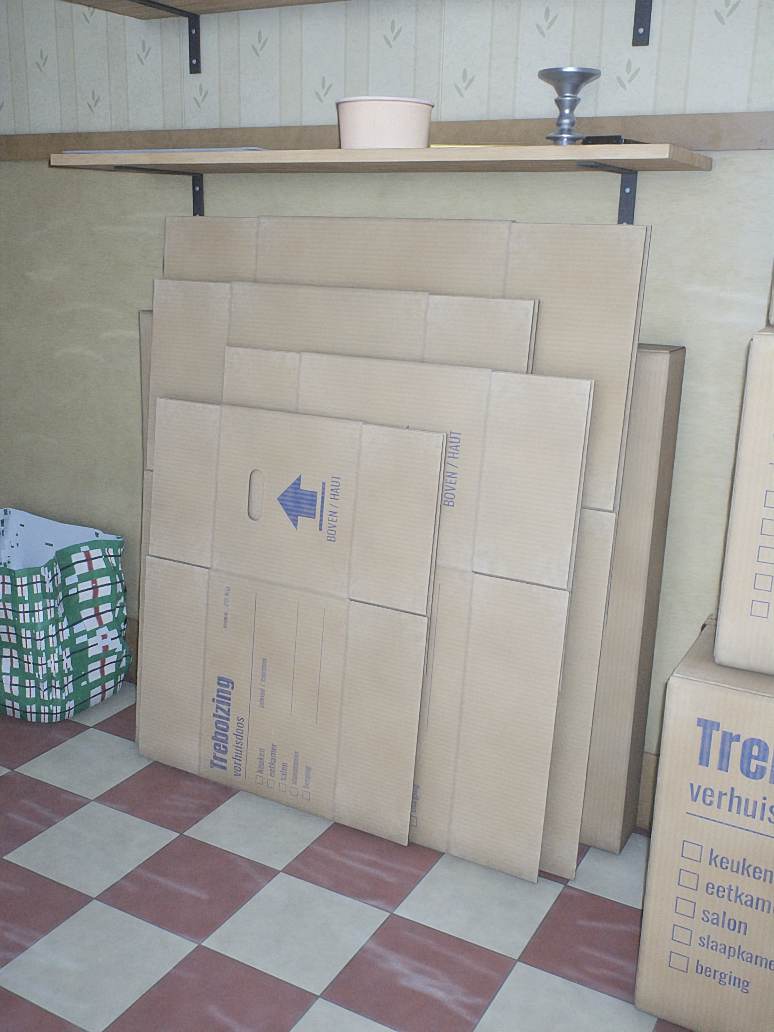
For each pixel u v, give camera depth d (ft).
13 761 6.309
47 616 6.591
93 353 7.034
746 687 3.877
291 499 5.651
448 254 5.174
